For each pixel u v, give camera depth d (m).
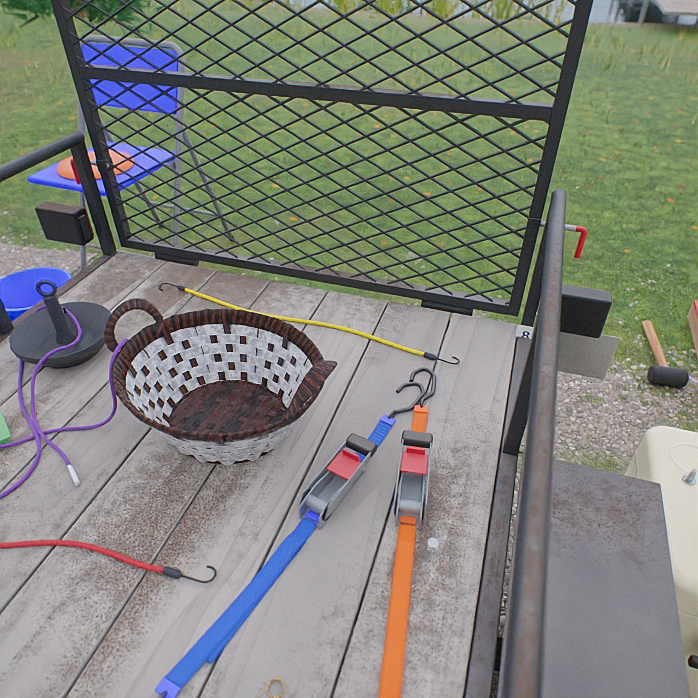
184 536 0.822
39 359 1.053
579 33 0.892
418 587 0.762
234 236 2.474
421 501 0.833
